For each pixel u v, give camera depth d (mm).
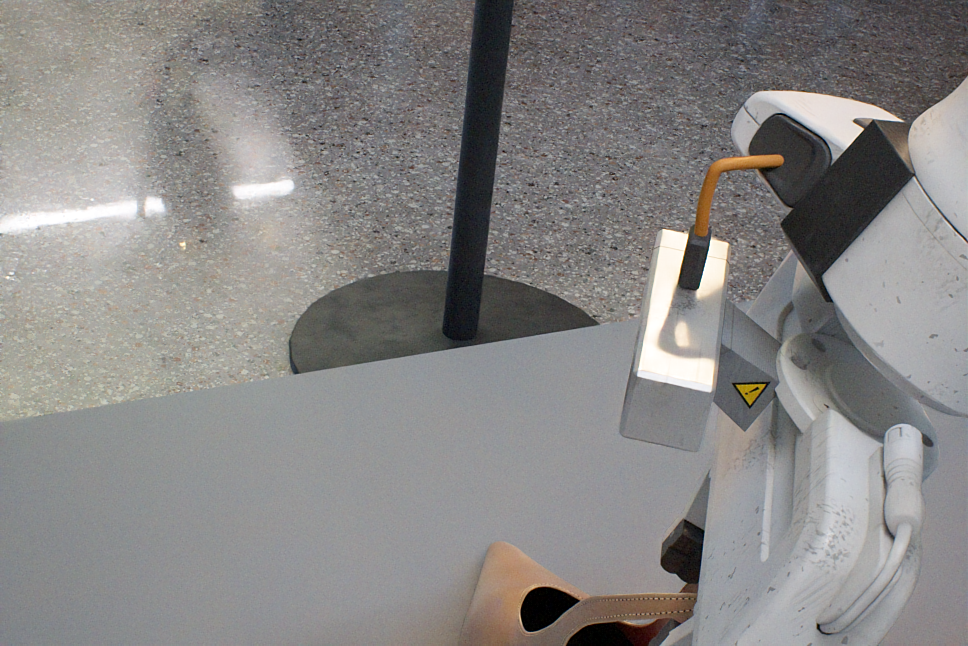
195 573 885
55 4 3434
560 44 3487
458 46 3435
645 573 917
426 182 2980
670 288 646
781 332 713
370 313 2598
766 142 636
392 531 926
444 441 994
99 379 2439
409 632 865
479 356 1066
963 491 1000
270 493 942
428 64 3356
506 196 2966
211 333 2557
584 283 2763
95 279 2644
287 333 2575
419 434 997
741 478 659
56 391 2407
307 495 944
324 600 878
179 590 874
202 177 2925
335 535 919
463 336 2520
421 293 2657
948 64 3596
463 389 1037
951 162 578
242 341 2548
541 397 1038
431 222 2873
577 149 3128
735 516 644
